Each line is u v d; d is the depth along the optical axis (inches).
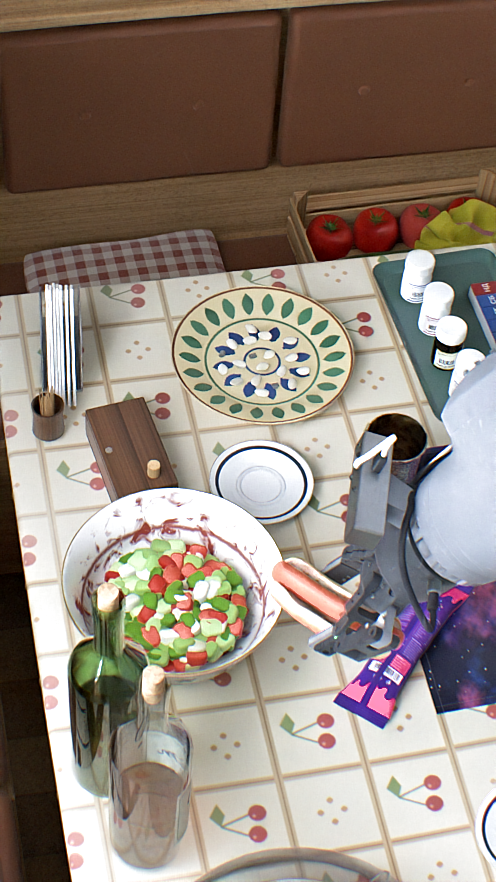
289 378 75.23
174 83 91.32
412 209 97.96
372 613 51.96
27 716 95.03
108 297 79.15
